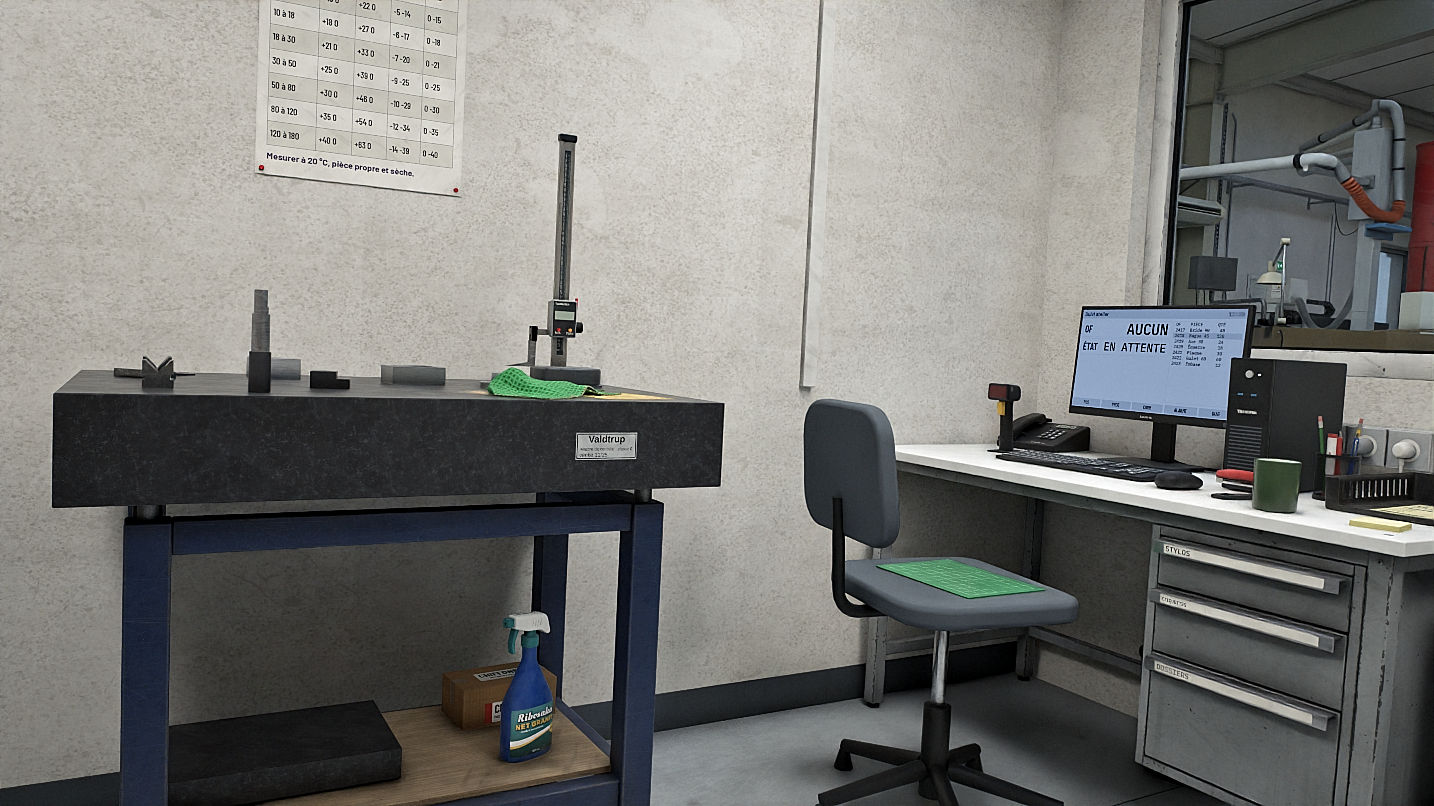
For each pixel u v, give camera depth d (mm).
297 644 2120
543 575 2167
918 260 2889
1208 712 1926
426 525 1593
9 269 1825
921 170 2870
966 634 2973
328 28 2062
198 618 2022
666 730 2579
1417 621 1779
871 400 2840
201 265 1980
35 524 1873
